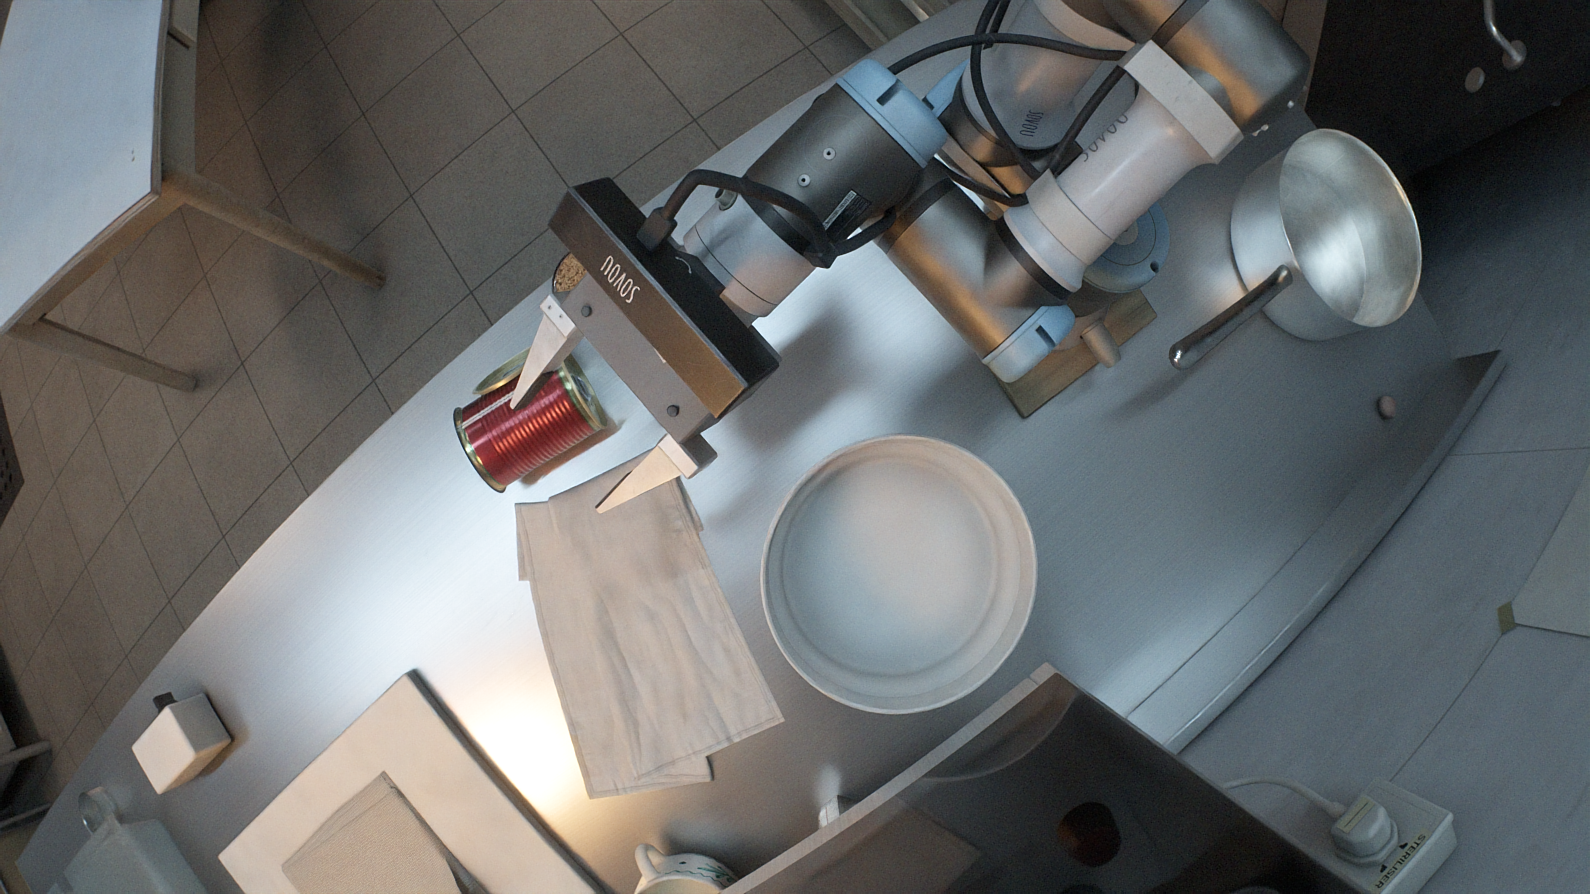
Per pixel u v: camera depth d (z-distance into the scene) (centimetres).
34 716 158.0
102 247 94.5
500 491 71.7
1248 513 76.3
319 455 161.3
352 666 75.6
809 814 75.2
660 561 75.3
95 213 82.5
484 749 75.4
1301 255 76.8
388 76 164.5
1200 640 75.8
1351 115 111.1
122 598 159.8
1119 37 40.0
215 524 160.7
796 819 75.2
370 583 75.9
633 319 35.9
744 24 164.8
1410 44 92.7
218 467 161.1
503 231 163.0
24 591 159.5
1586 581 35.2
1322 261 76.8
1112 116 77.8
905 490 75.8
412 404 76.6
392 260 162.8
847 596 75.4
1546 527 43.9
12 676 158.4
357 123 164.1
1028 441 76.5
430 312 162.4
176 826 74.6
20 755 140.9
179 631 159.6
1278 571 76.1
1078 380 76.7
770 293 41.6
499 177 163.5
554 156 163.6
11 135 83.3
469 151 163.7
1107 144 40.4
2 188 82.9
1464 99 74.2
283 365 162.0
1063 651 75.8
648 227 34.8
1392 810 35.1
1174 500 76.3
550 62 164.5
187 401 161.7
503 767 75.3
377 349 162.1
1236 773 56.5
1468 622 45.7
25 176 82.9
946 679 71.1
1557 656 33.8
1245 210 73.4
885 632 75.3
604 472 75.7
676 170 163.5
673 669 75.2
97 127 83.1
